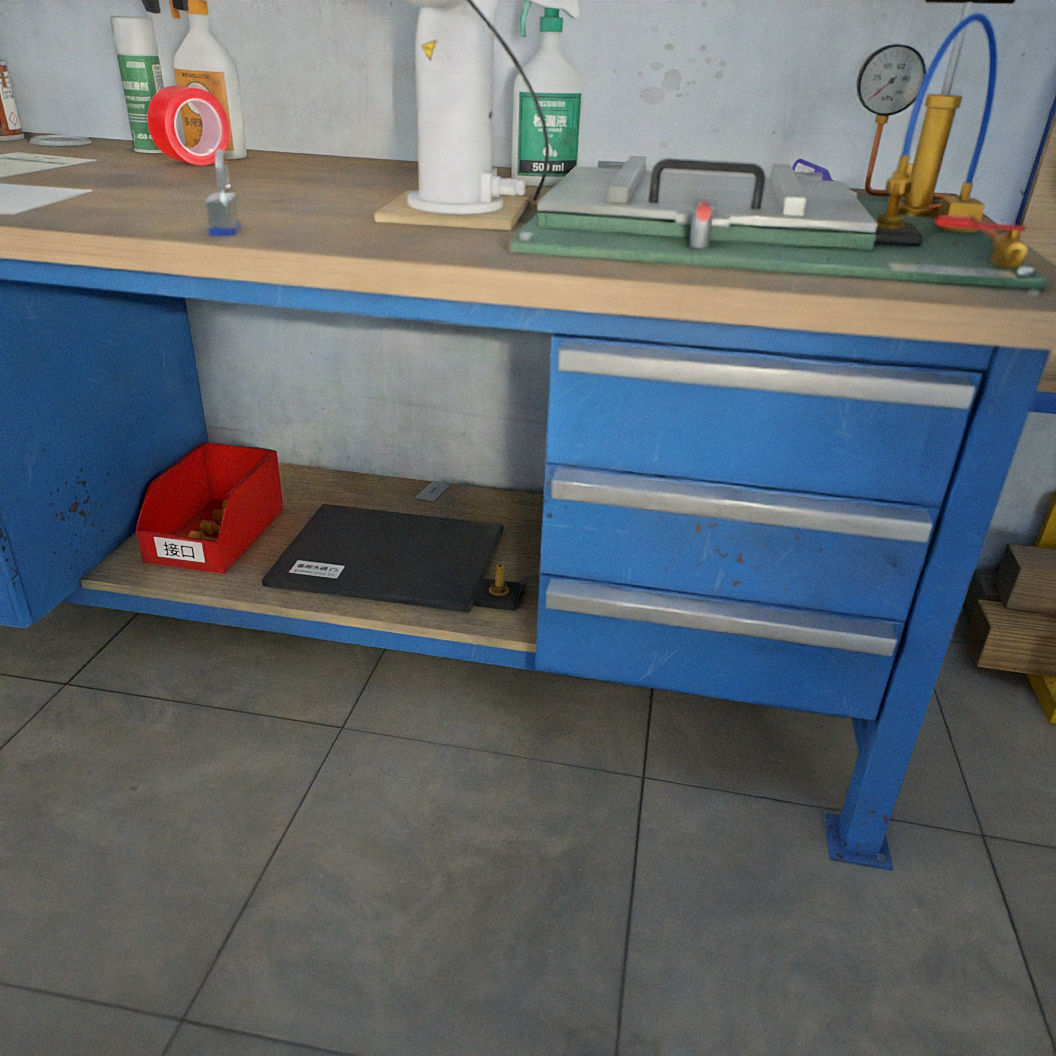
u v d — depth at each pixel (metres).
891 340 0.929
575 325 0.985
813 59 1.400
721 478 1.041
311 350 1.807
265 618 1.462
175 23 1.554
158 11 1.311
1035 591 1.579
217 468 1.701
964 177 1.440
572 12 1.298
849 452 0.996
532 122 1.347
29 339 1.313
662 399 1.007
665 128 1.486
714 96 1.450
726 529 1.072
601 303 0.922
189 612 1.487
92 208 1.114
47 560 1.409
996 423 0.946
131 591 1.482
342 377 1.823
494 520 1.711
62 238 1.003
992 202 1.450
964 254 1.000
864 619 1.097
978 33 1.347
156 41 1.490
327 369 1.821
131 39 1.454
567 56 1.462
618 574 1.132
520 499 1.790
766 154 1.476
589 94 1.483
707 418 1.008
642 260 0.971
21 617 1.374
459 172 1.111
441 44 1.047
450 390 1.791
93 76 1.625
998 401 0.934
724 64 1.426
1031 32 1.335
